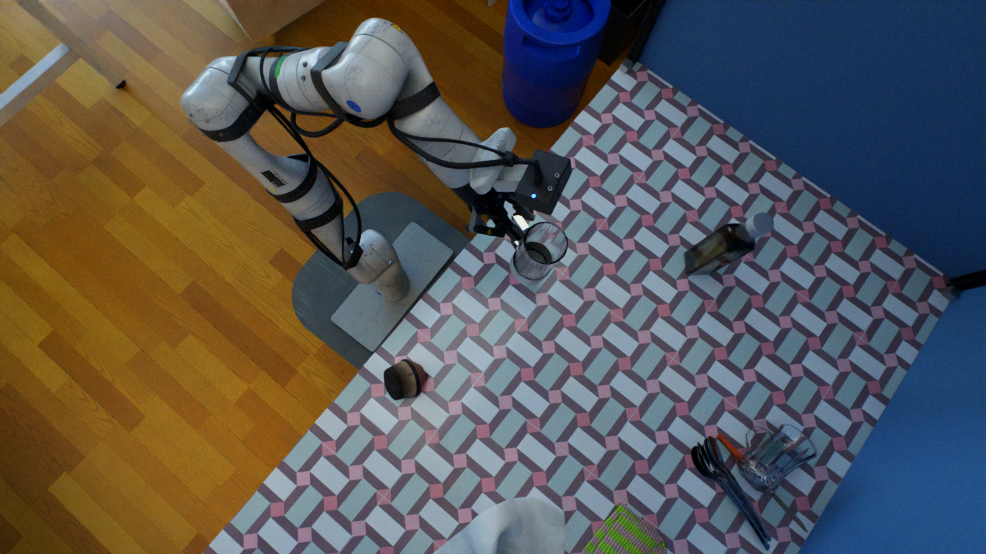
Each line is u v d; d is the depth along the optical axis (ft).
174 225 5.569
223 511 4.944
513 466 2.737
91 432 5.076
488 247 3.005
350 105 1.762
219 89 2.249
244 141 2.384
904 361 2.912
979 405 2.331
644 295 2.962
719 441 2.790
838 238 3.068
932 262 3.021
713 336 2.918
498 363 2.856
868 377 2.887
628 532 2.608
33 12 4.743
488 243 3.010
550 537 2.657
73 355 5.238
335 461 2.722
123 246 5.503
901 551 2.169
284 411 5.163
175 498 4.960
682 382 2.856
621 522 2.624
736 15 2.595
